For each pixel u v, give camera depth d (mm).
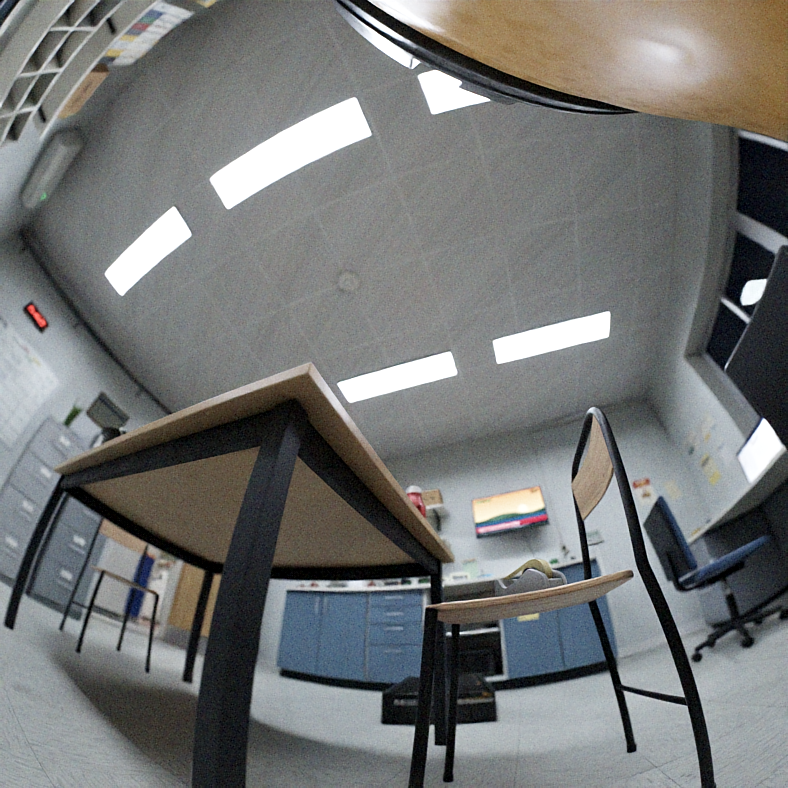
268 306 2494
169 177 1603
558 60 180
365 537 953
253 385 498
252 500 365
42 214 1449
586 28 103
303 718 882
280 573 1327
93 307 2314
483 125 1495
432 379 3066
